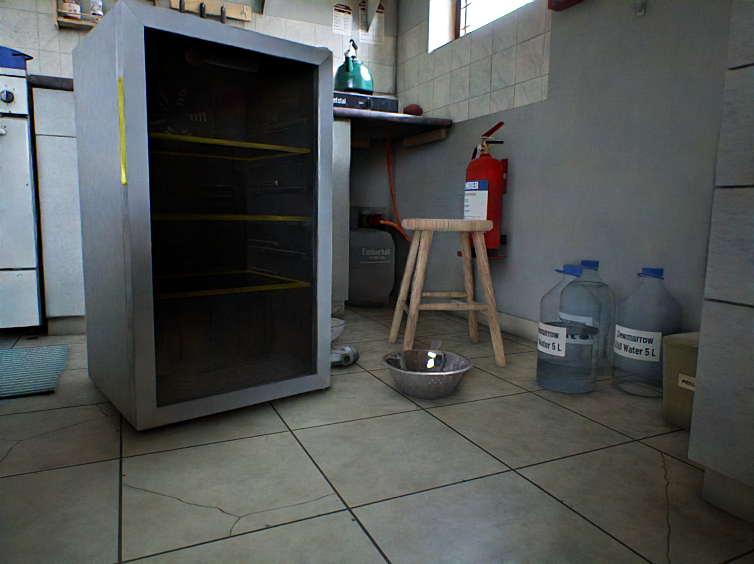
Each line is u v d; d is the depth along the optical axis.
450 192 2.489
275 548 0.746
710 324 0.821
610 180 1.671
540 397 1.383
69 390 1.367
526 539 0.778
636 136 1.581
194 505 0.850
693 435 0.853
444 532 0.791
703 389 0.835
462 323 2.291
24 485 0.901
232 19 2.544
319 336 1.353
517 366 1.660
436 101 2.570
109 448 1.044
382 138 2.883
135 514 0.822
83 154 1.302
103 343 1.269
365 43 2.841
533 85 1.965
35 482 0.911
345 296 2.346
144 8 1.010
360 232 2.610
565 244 1.851
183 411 1.147
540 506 0.867
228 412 1.240
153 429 1.137
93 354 1.363
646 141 1.551
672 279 1.493
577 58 1.773
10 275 1.760
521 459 1.031
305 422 1.191
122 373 1.150
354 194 2.920
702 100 1.398
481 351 1.832
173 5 2.403
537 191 1.967
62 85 1.782
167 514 0.824
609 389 1.458
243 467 0.978
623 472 0.987
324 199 1.317
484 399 1.360
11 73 1.711
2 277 1.751
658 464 1.022
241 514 0.828
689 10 1.421
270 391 1.279
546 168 1.921
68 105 1.818
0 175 1.714
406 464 1.002
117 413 1.221
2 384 1.377
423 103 2.681
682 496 0.906
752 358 0.768
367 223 2.641
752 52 0.753
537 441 1.115
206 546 0.748
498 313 2.182
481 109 2.253
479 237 1.656
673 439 1.138
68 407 1.252
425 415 1.245
